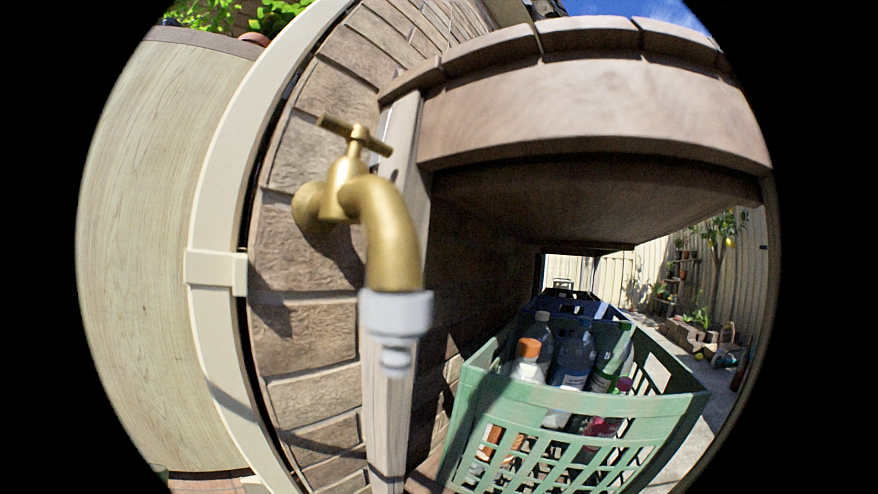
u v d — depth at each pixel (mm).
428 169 183
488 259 521
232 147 101
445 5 315
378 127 208
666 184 68
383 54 194
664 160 74
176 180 104
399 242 81
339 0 118
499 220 382
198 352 77
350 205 107
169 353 82
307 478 112
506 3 687
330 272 182
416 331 75
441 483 183
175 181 103
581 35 62
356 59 165
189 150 111
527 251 1025
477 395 186
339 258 190
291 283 150
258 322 122
